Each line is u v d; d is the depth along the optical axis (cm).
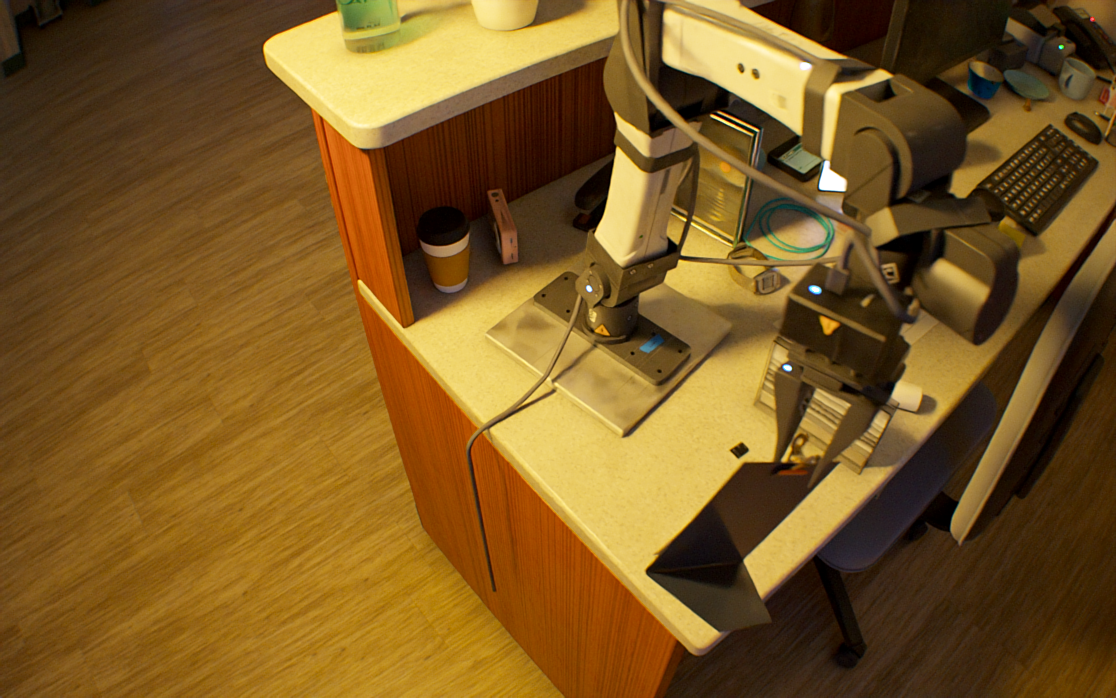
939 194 46.6
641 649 85.0
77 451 170.1
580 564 86.4
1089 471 166.4
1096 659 133.2
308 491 166.0
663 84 61.1
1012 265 42.4
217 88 284.1
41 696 127.0
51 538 153.3
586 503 81.8
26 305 204.5
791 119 50.4
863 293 45.2
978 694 132.2
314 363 190.0
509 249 103.1
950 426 120.6
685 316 97.5
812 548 77.9
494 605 141.7
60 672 131.6
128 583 147.9
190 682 134.5
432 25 88.2
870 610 147.0
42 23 355.0
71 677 131.3
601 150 120.7
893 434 87.1
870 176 44.6
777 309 100.2
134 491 163.6
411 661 141.2
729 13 53.7
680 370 91.9
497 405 90.1
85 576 147.9
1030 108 139.5
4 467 165.3
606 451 86.1
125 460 169.2
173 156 252.9
